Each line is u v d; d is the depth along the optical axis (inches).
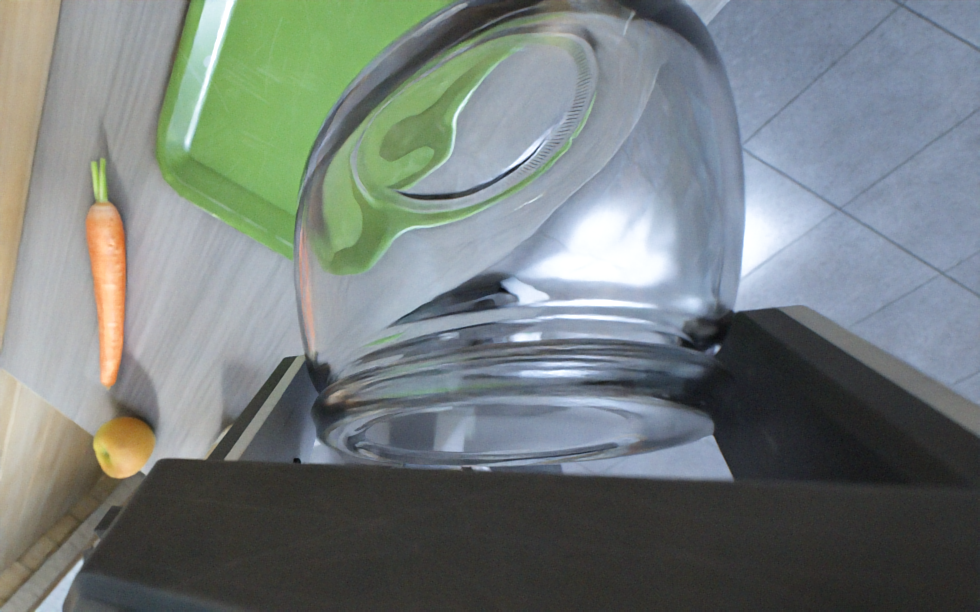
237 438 3.43
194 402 18.24
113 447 17.78
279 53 11.34
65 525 57.08
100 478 64.11
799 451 2.27
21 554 51.59
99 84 13.65
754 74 28.09
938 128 26.34
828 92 27.29
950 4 24.31
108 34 12.87
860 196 28.73
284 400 3.93
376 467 2.00
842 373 2.17
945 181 27.14
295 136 12.08
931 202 27.72
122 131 14.06
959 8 24.26
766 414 2.52
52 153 15.41
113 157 14.60
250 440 3.34
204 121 12.82
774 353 2.51
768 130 28.94
